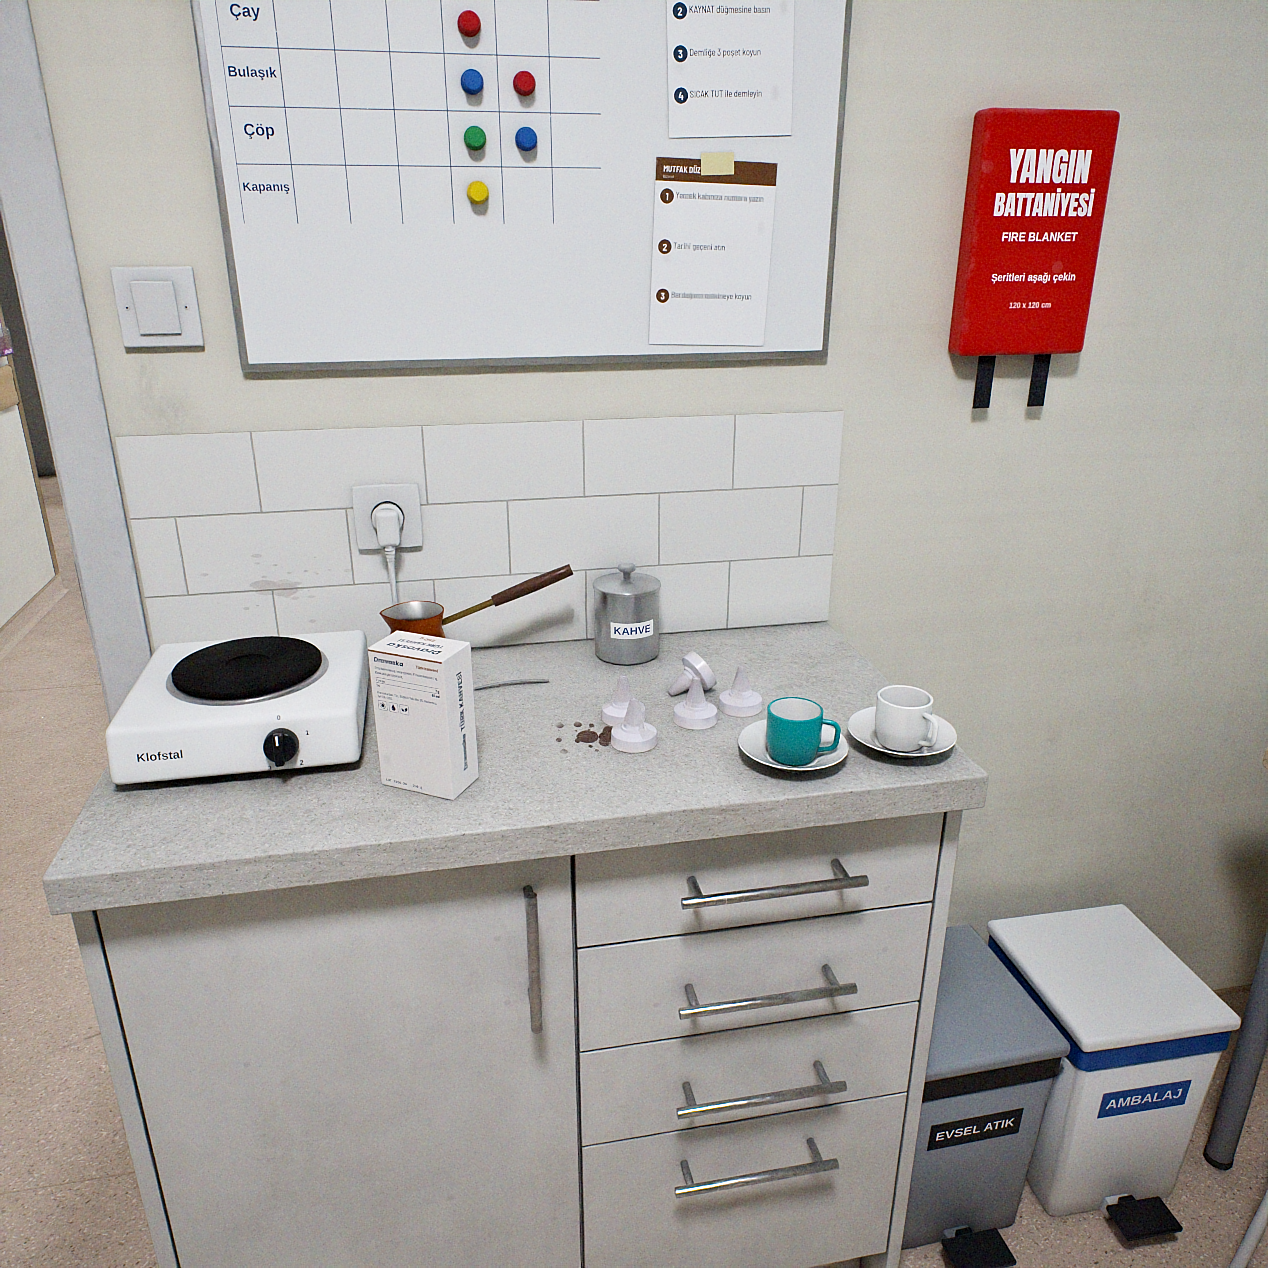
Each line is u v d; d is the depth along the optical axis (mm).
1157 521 1490
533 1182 1162
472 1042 1071
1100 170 1242
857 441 1350
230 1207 1086
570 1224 1198
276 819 951
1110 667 1570
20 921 2213
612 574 1310
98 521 1183
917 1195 1448
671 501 1322
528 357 1213
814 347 1277
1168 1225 1470
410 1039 1053
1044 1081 1409
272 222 1105
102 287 1108
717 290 1225
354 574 1273
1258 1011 1514
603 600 1267
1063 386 1381
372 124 1090
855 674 1263
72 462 1155
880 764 1049
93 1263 1478
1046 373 1345
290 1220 1110
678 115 1146
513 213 1150
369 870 925
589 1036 1100
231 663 1097
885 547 1416
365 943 1000
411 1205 1137
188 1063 1009
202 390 1166
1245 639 1603
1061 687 1565
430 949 1017
